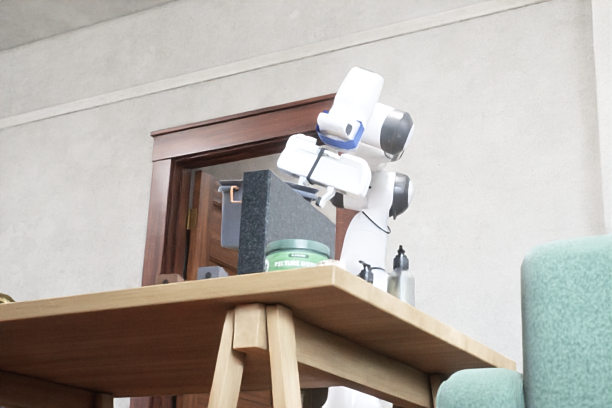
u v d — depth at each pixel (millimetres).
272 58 4562
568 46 3853
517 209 3751
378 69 4269
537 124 3817
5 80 5507
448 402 1325
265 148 4507
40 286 4885
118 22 5189
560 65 3845
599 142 3670
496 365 1931
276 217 1739
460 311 3740
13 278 4996
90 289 4713
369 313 1566
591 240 1313
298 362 1602
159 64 4943
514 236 3724
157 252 4549
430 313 3799
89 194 4910
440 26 4176
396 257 1806
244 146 4509
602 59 3414
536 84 3871
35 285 4904
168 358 1990
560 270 1307
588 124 3713
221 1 4862
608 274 1274
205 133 4624
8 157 5297
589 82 3763
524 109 3864
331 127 2130
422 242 3909
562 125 3764
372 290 1520
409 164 4047
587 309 1272
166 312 1619
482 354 1875
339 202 2636
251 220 1716
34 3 5101
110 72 5103
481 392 1308
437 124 4039
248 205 1728
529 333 1310
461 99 4019
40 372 2209
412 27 4231
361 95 2180
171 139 4720
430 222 3918
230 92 4651
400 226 3980
